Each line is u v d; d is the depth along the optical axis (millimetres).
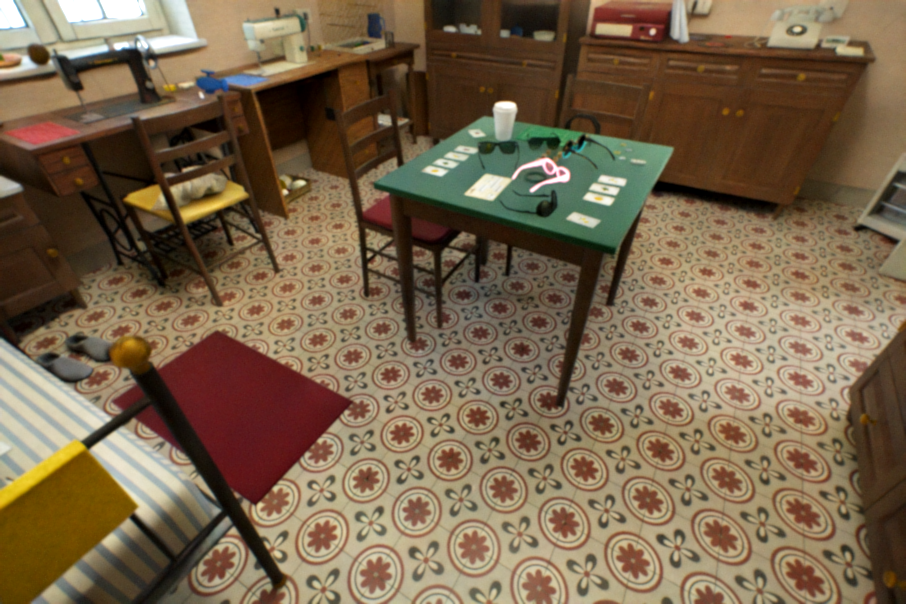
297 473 1479
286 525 1351
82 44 2256
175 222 1878
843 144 2720
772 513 1371
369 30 3360
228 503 941
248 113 2445
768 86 2385
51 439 972
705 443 1554
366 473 1476
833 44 2326
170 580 939
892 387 1352
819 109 2336
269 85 2389
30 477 614
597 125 1891
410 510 1380
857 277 2284
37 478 615
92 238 2348
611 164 1567
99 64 1927
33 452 949
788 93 2361
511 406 1679
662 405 1679
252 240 2619
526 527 1338
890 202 2541
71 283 2021
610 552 1285
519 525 1343
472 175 1510
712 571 1249
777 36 2342
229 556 1288
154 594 920
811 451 1532
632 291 2213
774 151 2524
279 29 2550
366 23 3485
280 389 1747
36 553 645
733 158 2643
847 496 1414
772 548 1296
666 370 1812
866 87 2543
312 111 3081
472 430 1599
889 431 1303
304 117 3152
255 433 1594
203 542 994
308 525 1350
